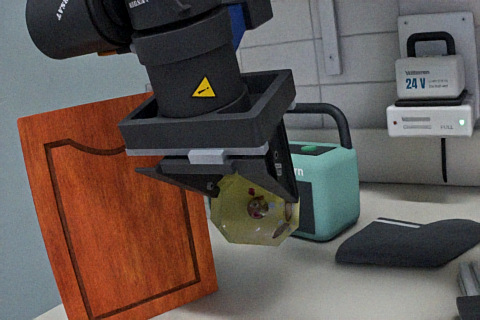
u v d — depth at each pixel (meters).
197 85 0.241
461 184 0.616
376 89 0.679
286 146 0.320
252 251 0.508
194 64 0.236
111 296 0.359
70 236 0.334
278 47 0.757
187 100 0.245
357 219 0.559
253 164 0.246
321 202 0.484
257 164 0.245
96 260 0.348
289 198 0.316
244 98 0.262
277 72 0.284
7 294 0.571
